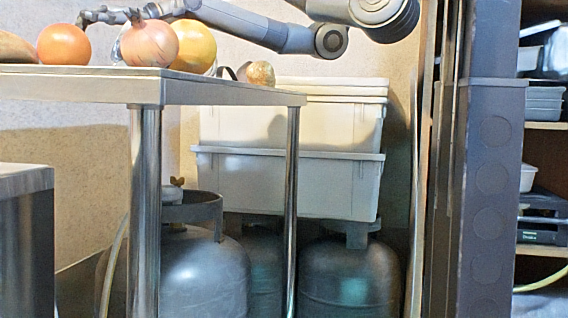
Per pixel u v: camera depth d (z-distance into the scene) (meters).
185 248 1.249
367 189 1.862
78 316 1.635
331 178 1.881
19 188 0.545
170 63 0.710
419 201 1.707
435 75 2.106
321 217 1.910
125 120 1.872
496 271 1.049
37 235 0.577
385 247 1.989
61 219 1.538
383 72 2.161
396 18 0.791
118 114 1.823
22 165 0.595
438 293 1.159
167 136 2.225
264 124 1.918
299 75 2.233
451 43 1.137
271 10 2.236
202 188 1.992
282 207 1.932
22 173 0.549
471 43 1.028
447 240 1.110
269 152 1.906
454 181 1.079
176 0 1.199
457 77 1.074
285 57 2.239
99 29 1.688
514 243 1.045
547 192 1.853
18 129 1.346
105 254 1.296
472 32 1.026
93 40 1.657
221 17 1.211
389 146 2.179
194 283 1.188
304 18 2.210
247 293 1.313
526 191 1.733
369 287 1.849
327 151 1.881
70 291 1.587
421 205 1.707
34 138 1.407
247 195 1.955
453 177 1.082
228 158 1.952
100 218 1.743
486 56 1.027
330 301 1.867
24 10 1.349
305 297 1.943
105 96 0.597
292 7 2.217
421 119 1.689
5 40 0.745
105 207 1.770
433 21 1.656
